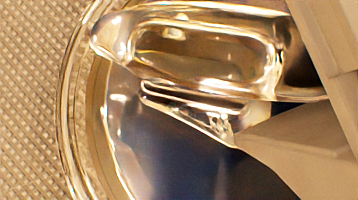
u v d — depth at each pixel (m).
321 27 0.098
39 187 0.202
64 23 0.215
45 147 0.205
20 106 0.208
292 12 0.101
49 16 0.216
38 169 0.203
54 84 0.210
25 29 0.214
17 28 0.214
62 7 0.217
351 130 0.098
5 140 0.205
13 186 0.202
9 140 0.205
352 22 0.085
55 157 0.205
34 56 0.212
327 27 0.096
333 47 0.096
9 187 0.202
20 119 0.207
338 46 0.095
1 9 0.215
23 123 0.207
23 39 0.213
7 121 0.206
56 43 0.214
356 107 0.096
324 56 0.098
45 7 0.216
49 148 0.205
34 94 0.209
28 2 0.216
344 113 0.098
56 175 0.203
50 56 0.212
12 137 0.205
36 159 0.204
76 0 0.218
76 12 0.217
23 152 0.204
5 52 0.212
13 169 0.203
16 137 0.205
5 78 0.210
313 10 0.098
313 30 0.098
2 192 0.201
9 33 0.213
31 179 0.203
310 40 0.098
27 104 0.208
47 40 0.214
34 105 0.208
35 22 0.215
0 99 0.208
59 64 0.212
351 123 0.097
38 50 0.213
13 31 0.214
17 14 0.215
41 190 0.202
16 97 0.209
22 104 0.208
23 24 0.214
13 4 0.216
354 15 0.085
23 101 0.208
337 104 0.099
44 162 0.204
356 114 0.096
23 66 0.211
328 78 0.098
